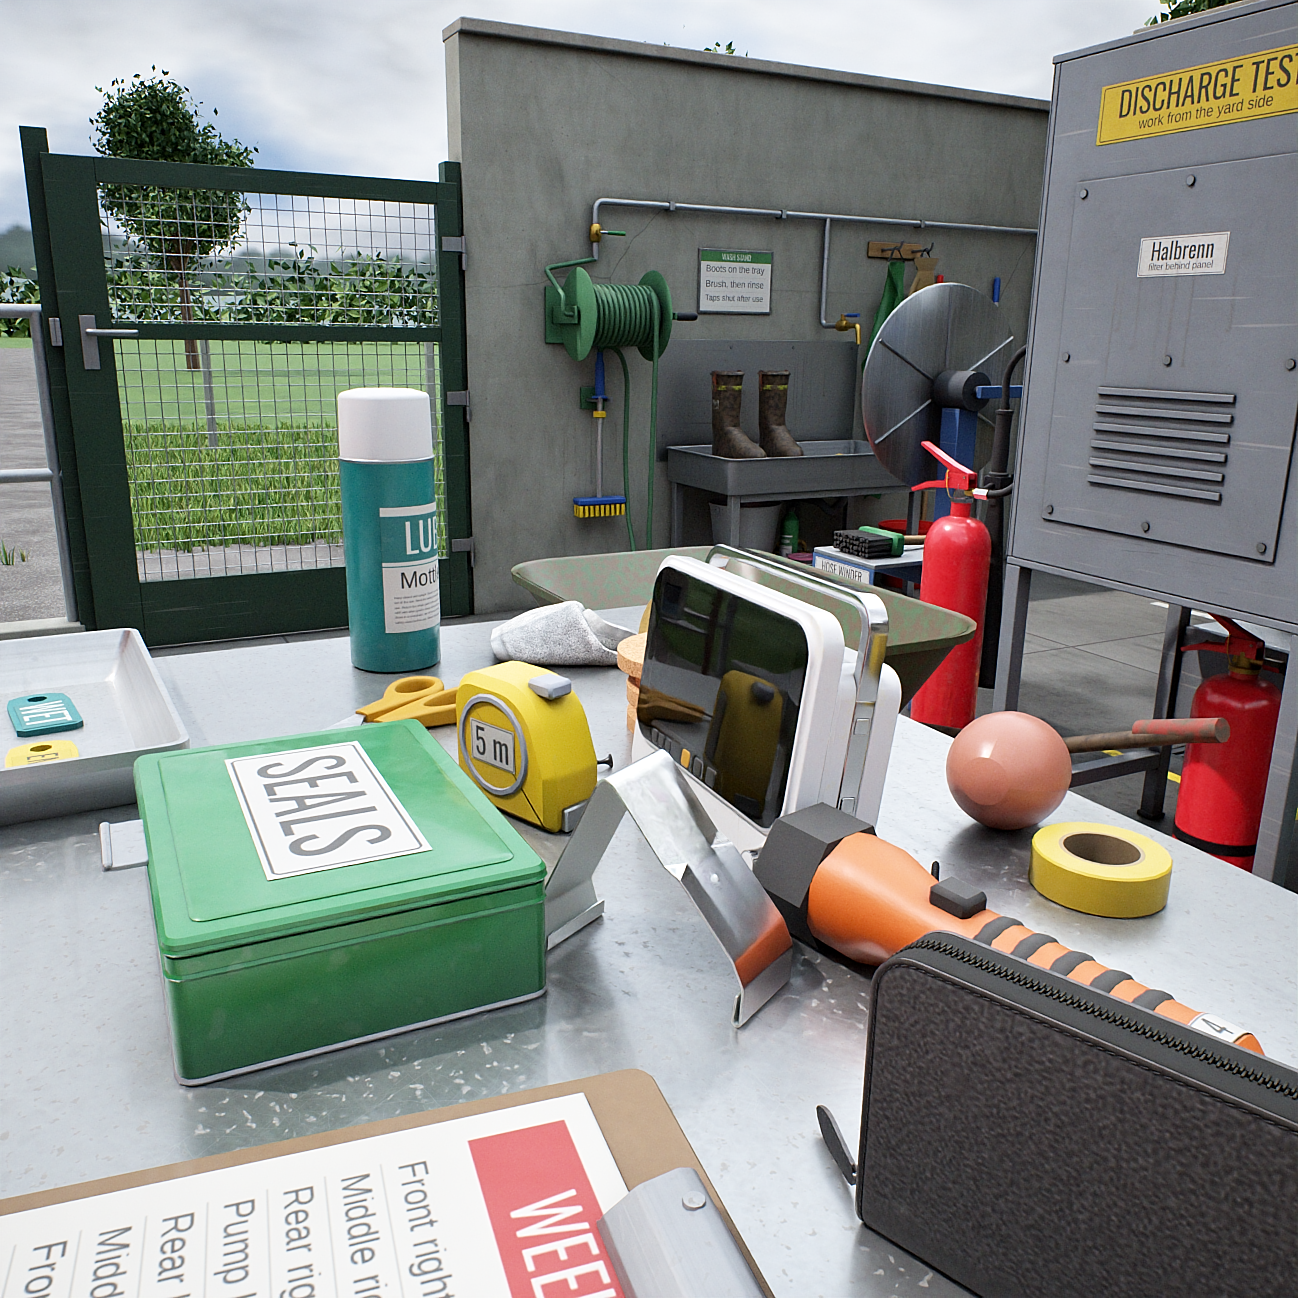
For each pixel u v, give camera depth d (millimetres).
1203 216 1736
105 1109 360
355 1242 301
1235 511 1743
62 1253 296
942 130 4735
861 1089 374
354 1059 386
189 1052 368
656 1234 292
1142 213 1830
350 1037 392
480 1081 375
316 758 505
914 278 4851
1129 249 1859
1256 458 1702
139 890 499
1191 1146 241
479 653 874
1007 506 5421
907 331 2622
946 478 2325
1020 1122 269
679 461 4362
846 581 2249
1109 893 484
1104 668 3704
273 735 692
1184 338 1788
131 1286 286
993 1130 275
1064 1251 267
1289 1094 245
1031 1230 273
